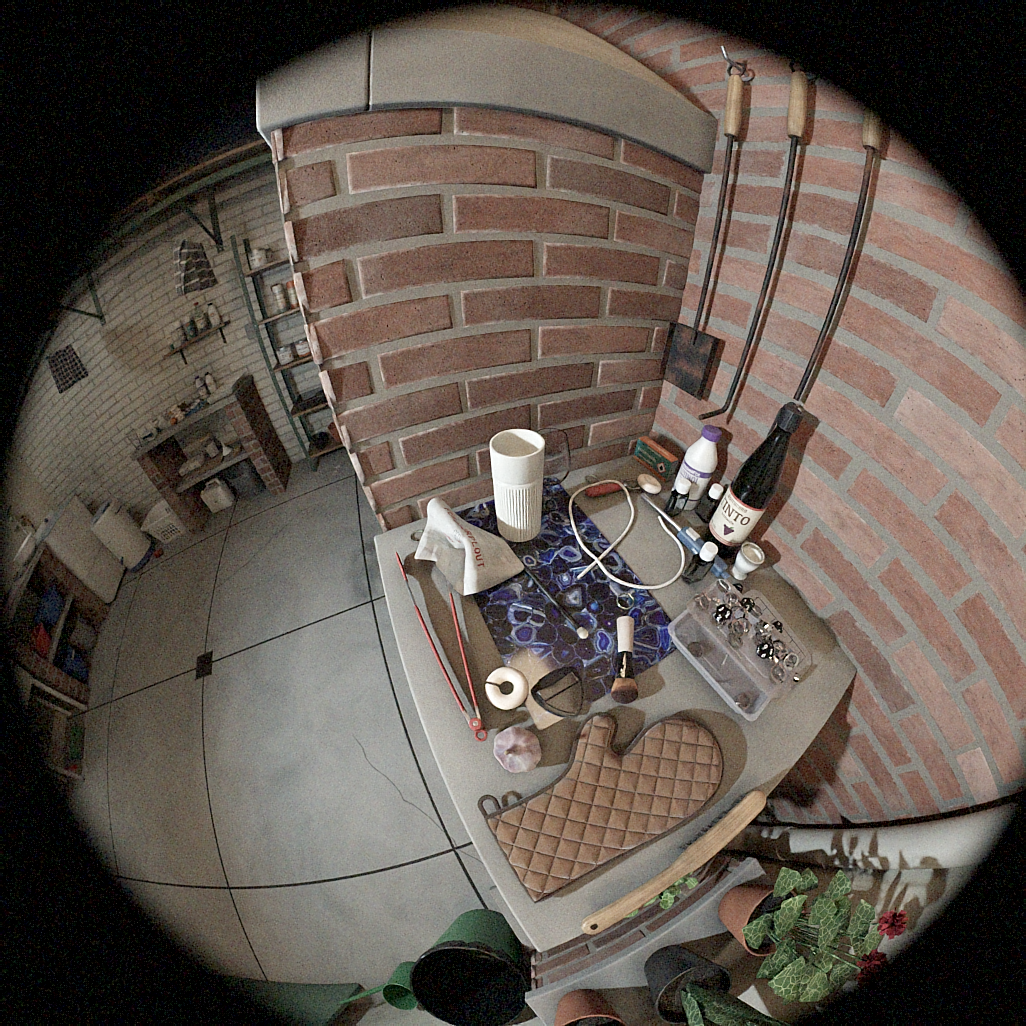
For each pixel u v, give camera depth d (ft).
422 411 1.460
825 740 1.499
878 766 1.053
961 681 0.611
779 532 1.647
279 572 4.810
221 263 2.845
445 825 2.688
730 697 1.240
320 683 3.647
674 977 0.602
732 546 1.681
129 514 4.388
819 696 1.194
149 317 2.391
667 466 2.158
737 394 1.579
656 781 0.963
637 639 1.453
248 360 4.698
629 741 1.147
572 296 1.342
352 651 4.024
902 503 0.889
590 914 0.625
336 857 2.174
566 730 1.182
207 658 3.508
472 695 1.194
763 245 0.953
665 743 1.061
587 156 0.772
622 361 1.786
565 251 1.138
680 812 0.874
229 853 1.691
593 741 1.077
